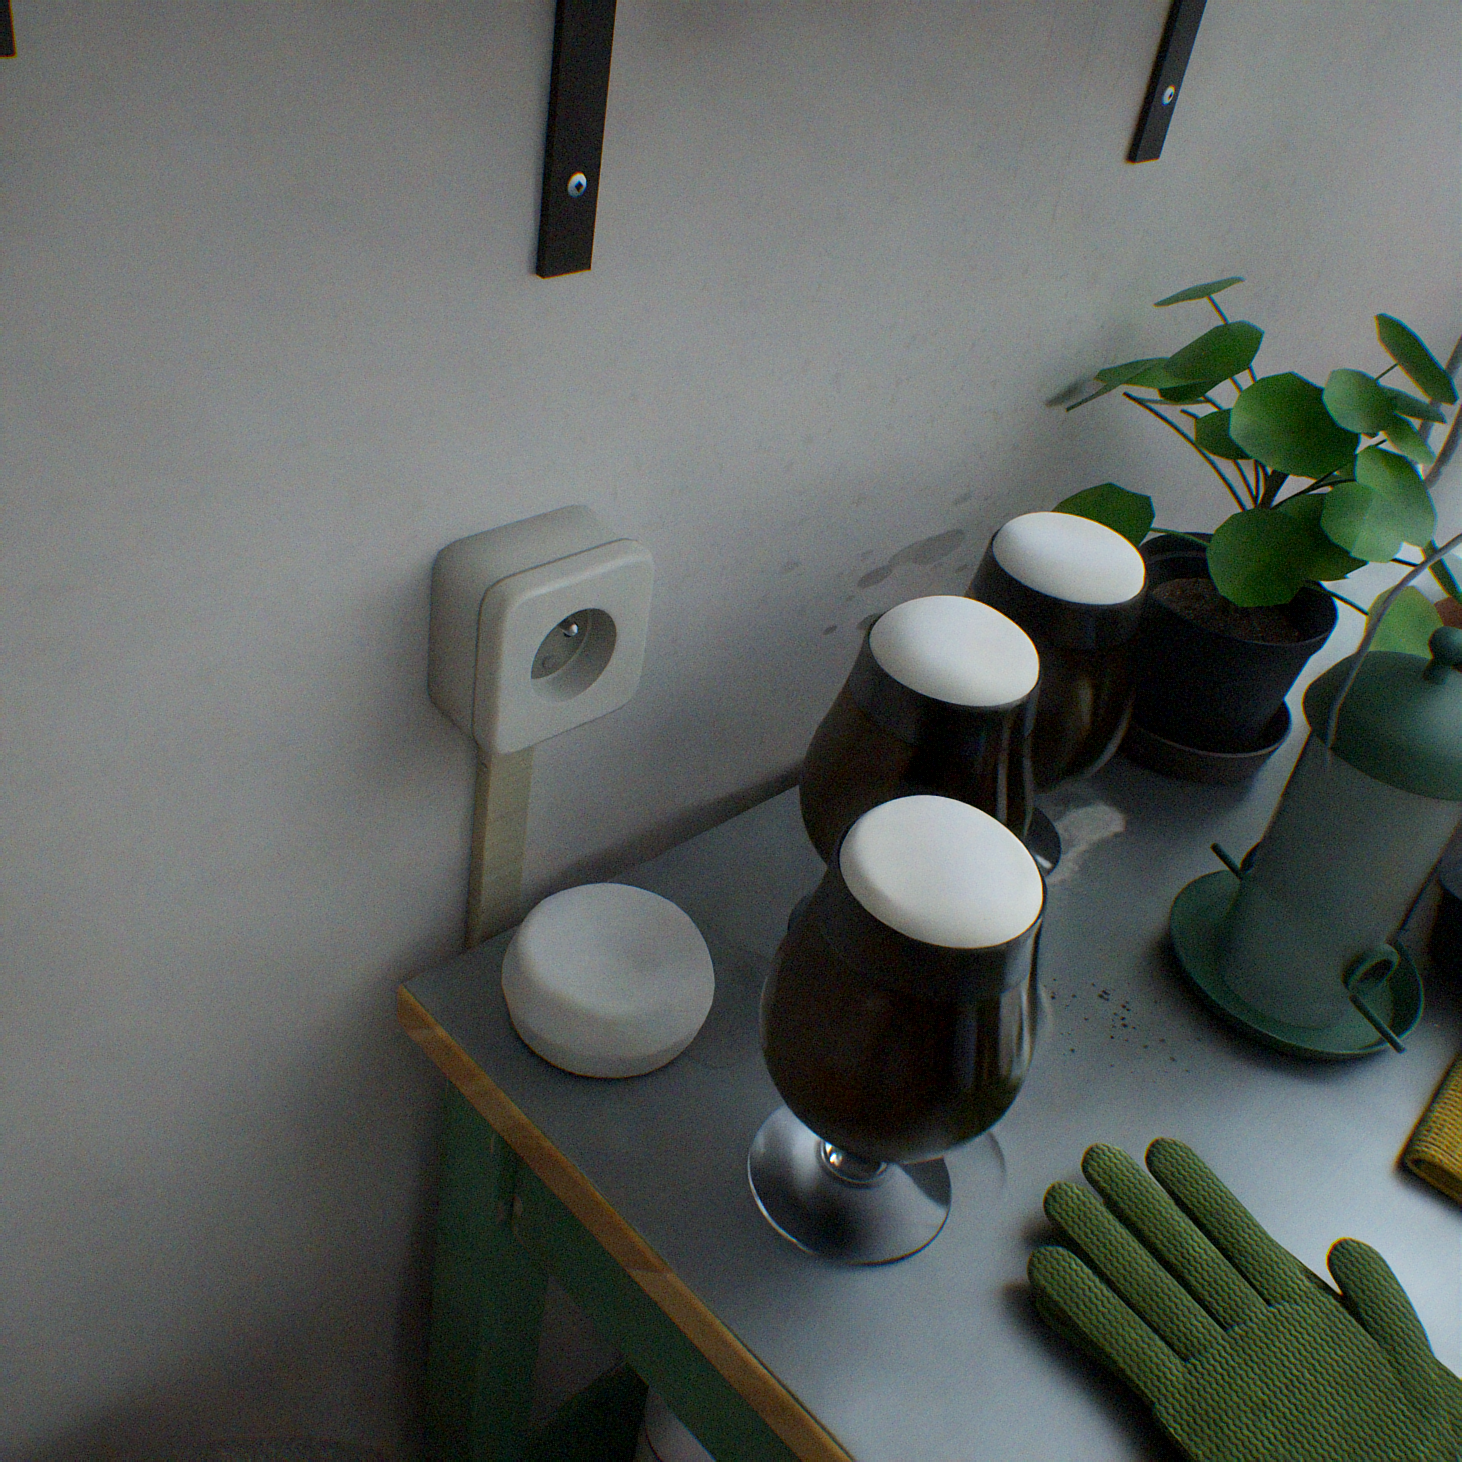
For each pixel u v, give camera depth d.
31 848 0.510
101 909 0.544
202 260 0.443
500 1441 0.826
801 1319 0.553
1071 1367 0.554
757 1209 0.586
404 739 0.605
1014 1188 0.611
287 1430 0.821
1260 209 0.852
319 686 0.560
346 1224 0.756
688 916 0.653
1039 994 0.697
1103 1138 0.638
